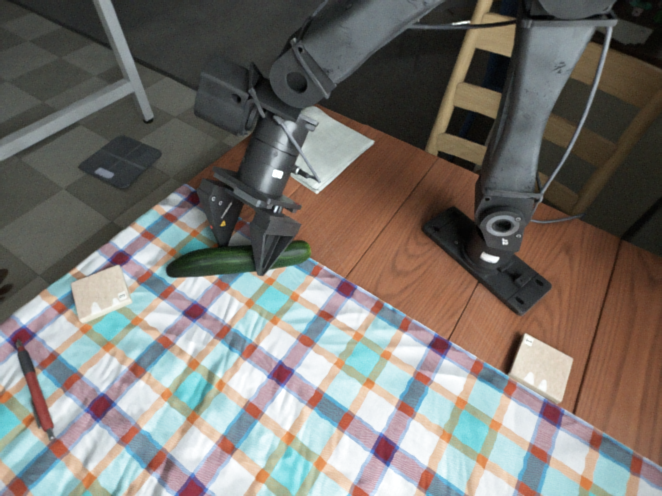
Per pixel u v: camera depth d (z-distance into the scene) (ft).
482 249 1.756
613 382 1.594
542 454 1.424
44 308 1.676
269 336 1.648
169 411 1.461
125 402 1.473
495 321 1.734
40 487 1.308
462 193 2.194
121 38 5.279
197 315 1.692
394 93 7.080
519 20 1.105
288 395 1.511
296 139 1.541
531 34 1.046
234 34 8.110
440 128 3.122
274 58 7.618
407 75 7.455
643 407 1.541
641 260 1.968
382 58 7.786
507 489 1.355
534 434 1.463
